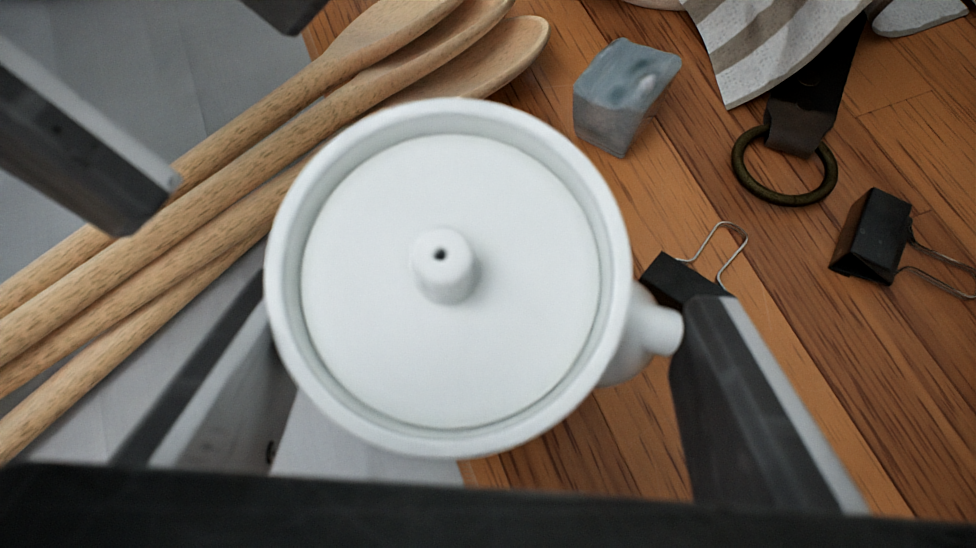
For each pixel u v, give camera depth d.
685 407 0.120
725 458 0.099
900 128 0.303
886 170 0.293
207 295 0.274
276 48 0.335
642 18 0.338
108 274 0.239
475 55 0.310
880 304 0.265
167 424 0.085
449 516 0.061
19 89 0.088
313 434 0.247
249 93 0.322
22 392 0.258
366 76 0.285
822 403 0.248
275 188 0.265
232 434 0.096
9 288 0.242
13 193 0.300
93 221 0.107
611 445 0.243
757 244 0.278
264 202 0.263
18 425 0.238
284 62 0.330
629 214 0.286
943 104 0.308
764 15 0.300
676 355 0.127
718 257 0.276
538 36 0.293
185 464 0.082
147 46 0.338
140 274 0.249
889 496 0.233
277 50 0.334
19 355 0.237
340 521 0.060
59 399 0.244
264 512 0.061
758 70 0.304
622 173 0.296
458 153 0.119
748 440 0.091
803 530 0.062
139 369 0.260
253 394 0.104
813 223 0.282
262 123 0.279
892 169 0.293
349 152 0.117
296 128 0.269
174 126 0.314
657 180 0.294
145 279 0.249
